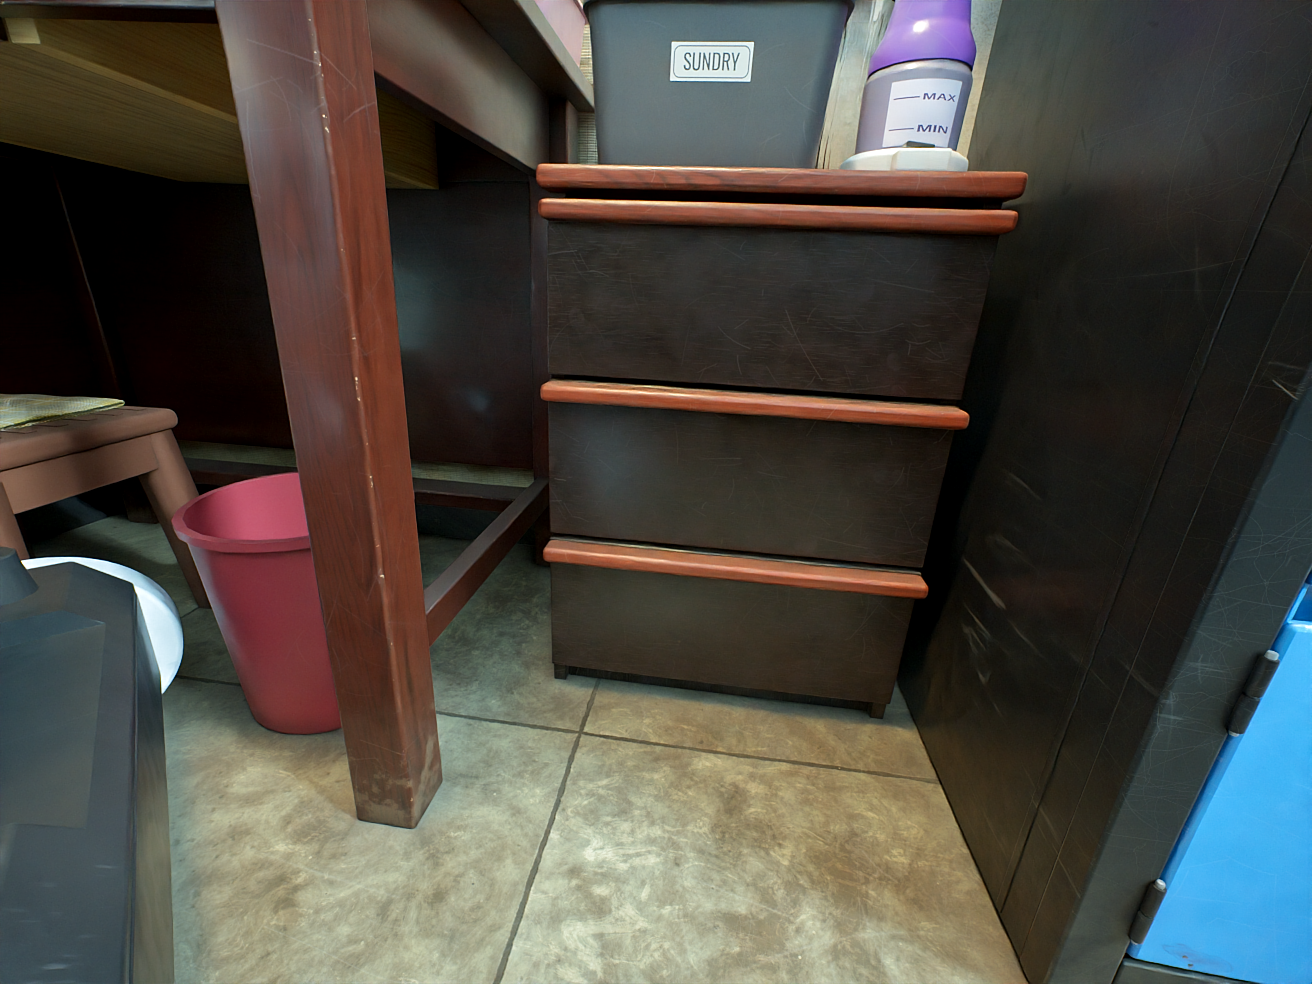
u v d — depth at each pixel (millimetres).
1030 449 481
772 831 538
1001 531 517
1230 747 330
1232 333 303
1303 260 273
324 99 329
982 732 518
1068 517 422
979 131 646
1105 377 396
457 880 481
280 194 349
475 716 664
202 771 575
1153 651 332
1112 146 415
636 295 550
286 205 351
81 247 952
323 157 338
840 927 459
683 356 562
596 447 606
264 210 354
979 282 505
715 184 500
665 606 657
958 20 498
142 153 701
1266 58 304
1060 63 495
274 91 330
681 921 458
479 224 872
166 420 750
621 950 436
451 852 504
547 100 772
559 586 668
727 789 581
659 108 522
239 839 508
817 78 502
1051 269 474
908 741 654
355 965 420
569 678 736
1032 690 448
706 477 600
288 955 425
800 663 658
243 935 437
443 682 717
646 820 543
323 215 350
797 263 521
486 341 931
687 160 537
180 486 780
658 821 543
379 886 474
